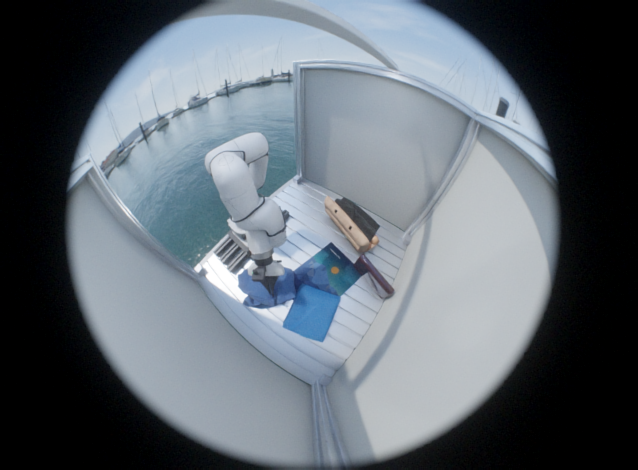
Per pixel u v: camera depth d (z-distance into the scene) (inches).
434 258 13.71
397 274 24.15
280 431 2.62
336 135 25.03
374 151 22.91
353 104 18.71
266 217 13.77
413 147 17.94
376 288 21.72
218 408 2.52
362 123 20.46
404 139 18.05
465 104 6.96
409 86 11.40
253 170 18.03
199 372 4.79
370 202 31.29
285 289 22.45
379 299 22.61
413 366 5.57
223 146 11.48
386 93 14.35
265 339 18.24
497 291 2.95
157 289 8.73
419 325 8.96
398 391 4.37
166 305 8.41
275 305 21.29
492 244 4.89
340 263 26.02
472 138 9.38
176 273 16.32
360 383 8.68
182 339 6.68
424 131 14.98
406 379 4.93
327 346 18.01
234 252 25.70
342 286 23.69
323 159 31.01
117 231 5.79
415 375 4.62
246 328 18.96
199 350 7.34
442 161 15.90
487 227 5.97
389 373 7.03
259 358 14.71
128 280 4.86
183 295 13.50
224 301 21.41
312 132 27.43
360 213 32.32
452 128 11.47
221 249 25.48
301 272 25.00
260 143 13.16
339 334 19.13
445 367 3.12
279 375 12.88
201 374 4.74
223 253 26.26
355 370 11.86
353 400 6.64
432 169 17.97
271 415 4.31
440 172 17.23
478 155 8.65
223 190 10.50
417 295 12.92
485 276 4.57
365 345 15.64
